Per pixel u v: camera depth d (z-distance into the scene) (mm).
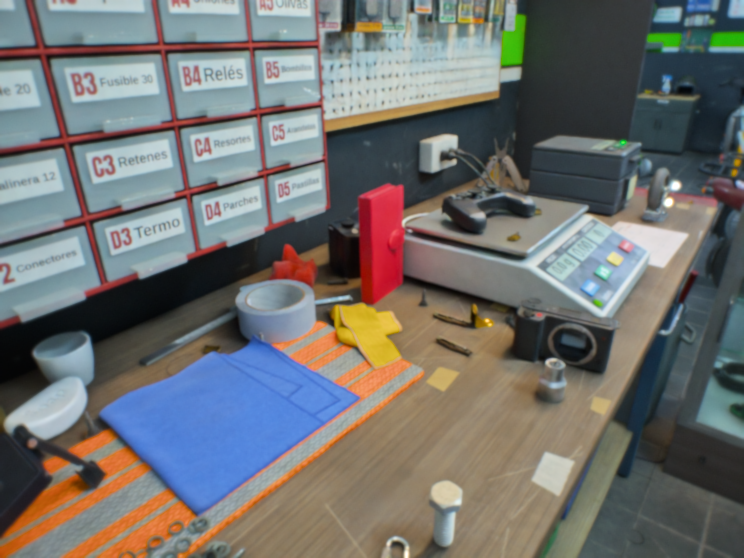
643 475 1579
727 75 5640
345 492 460
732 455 1429
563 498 448
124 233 539
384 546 409
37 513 439
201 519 427
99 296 699
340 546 410
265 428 529
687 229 1071
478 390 591
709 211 1179
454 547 406
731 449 1425
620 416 1758
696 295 2679
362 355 656
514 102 1592
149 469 485
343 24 868
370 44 969
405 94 1096
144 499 452
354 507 445
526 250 715
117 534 419
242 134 626
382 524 428
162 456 488
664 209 1127
